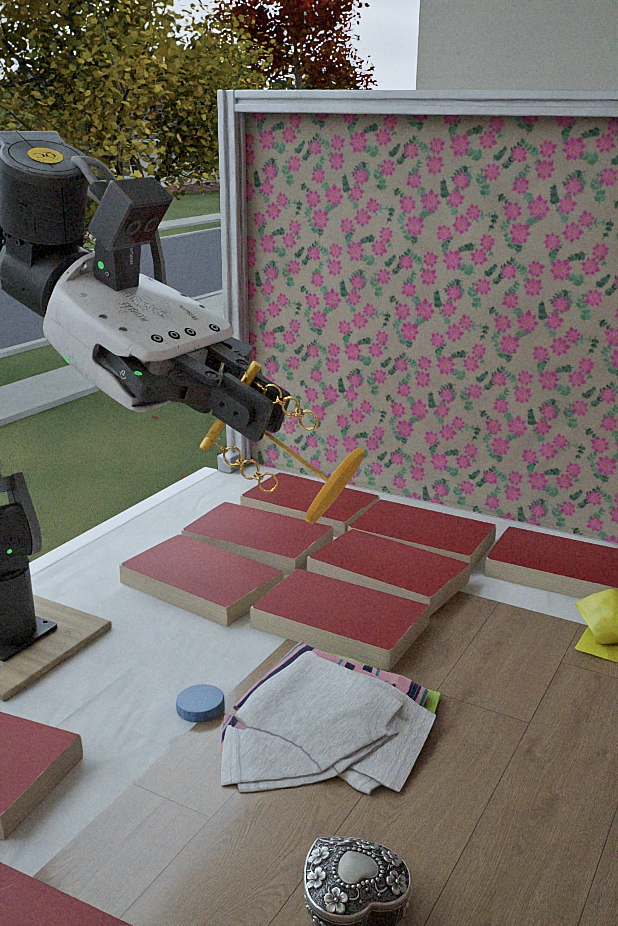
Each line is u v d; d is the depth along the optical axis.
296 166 1.304
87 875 0.696
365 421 1.383
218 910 0.667
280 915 0.664
